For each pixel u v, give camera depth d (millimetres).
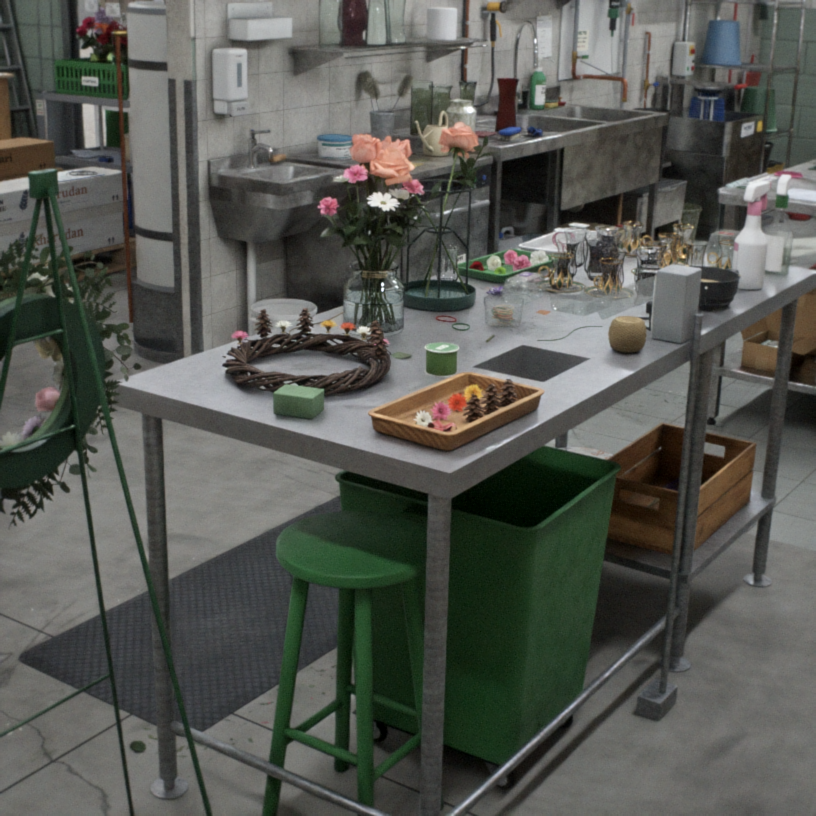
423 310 3050
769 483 3694
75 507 4195
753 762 2950
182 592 3646
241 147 5208
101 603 2339
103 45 7344
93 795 2782
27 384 5336
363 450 2204
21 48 9363
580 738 3030
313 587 3694
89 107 9214
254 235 5084
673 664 3342
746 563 3919
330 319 2958
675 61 8331
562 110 7034
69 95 7370
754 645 3454
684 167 8011
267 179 4965
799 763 2949
